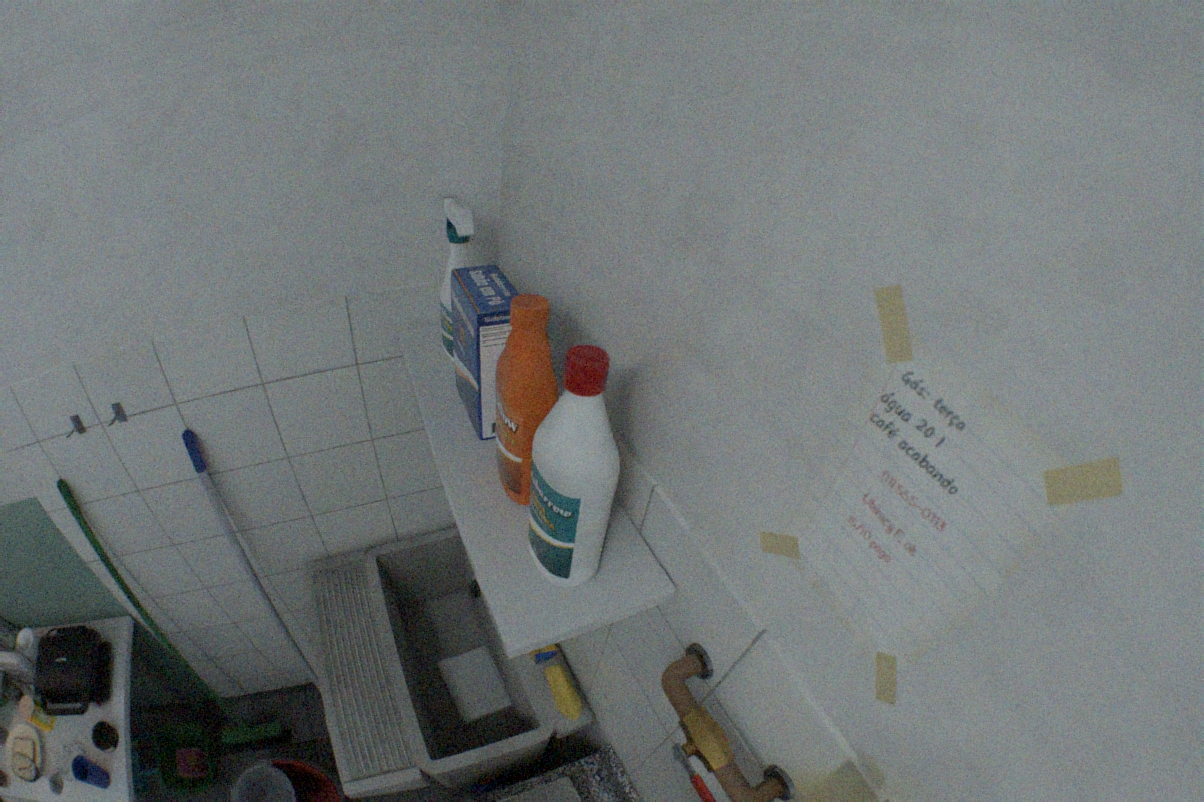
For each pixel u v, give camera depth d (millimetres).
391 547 1227
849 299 277
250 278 727
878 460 279
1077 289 144
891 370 259
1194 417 94
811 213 286
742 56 290
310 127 624
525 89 653
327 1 501
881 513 282
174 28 401
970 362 209
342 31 546
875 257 251
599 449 413
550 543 478
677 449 498
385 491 1159
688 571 506
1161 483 112
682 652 549
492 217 871
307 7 493
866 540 296
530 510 504
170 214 584
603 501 442
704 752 418
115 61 373
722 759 408
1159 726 89
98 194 486
